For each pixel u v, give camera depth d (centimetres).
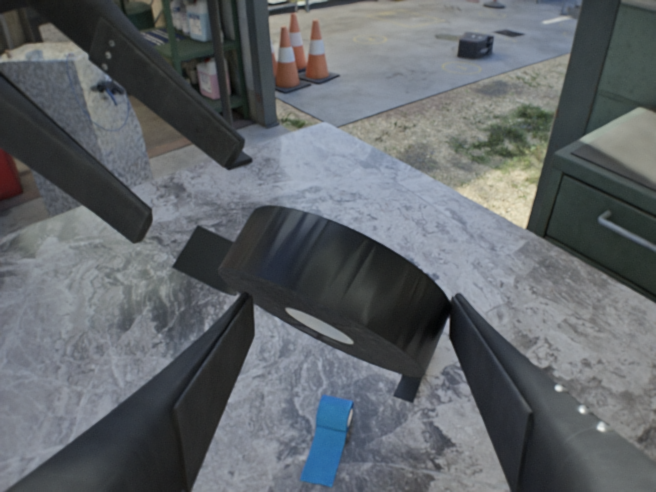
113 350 62.0
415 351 15.0
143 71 19.1
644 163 81.8
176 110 19.6
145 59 18.8
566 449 7.9
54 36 400.8
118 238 81.5
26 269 75.4
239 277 16.3
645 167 80.6
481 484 47.4
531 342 62.0
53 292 71.0
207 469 49.2
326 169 98.8
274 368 59.7
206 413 11.3
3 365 59.9
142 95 19.9
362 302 14.0
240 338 15.0
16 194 254.3
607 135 90.8
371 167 99.2
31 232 83.6
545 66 416.0
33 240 81.6
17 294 70.7
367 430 52.7
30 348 62.2
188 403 10.1
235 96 322.1
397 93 357.8
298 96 355.6
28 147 14.8
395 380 57.9
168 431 9.2
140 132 223.5
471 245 78.3
